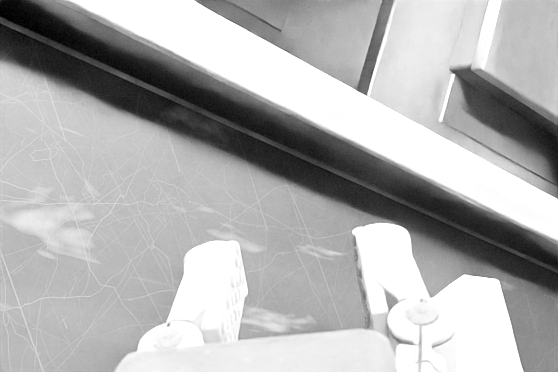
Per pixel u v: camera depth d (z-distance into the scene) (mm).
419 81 779
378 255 149
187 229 334
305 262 374
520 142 873
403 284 139
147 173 322
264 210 358
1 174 287
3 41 286
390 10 756
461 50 792
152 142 323
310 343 73
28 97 292
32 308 295
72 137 303
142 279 322
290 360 71
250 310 355
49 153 297
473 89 822
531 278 481
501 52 757
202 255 159
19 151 291
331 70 710
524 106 839
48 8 289
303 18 689
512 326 471
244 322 354
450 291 424
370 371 68
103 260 312
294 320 371
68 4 270
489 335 417
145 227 322
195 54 296
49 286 299
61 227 301
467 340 406
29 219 294
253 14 652
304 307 374
